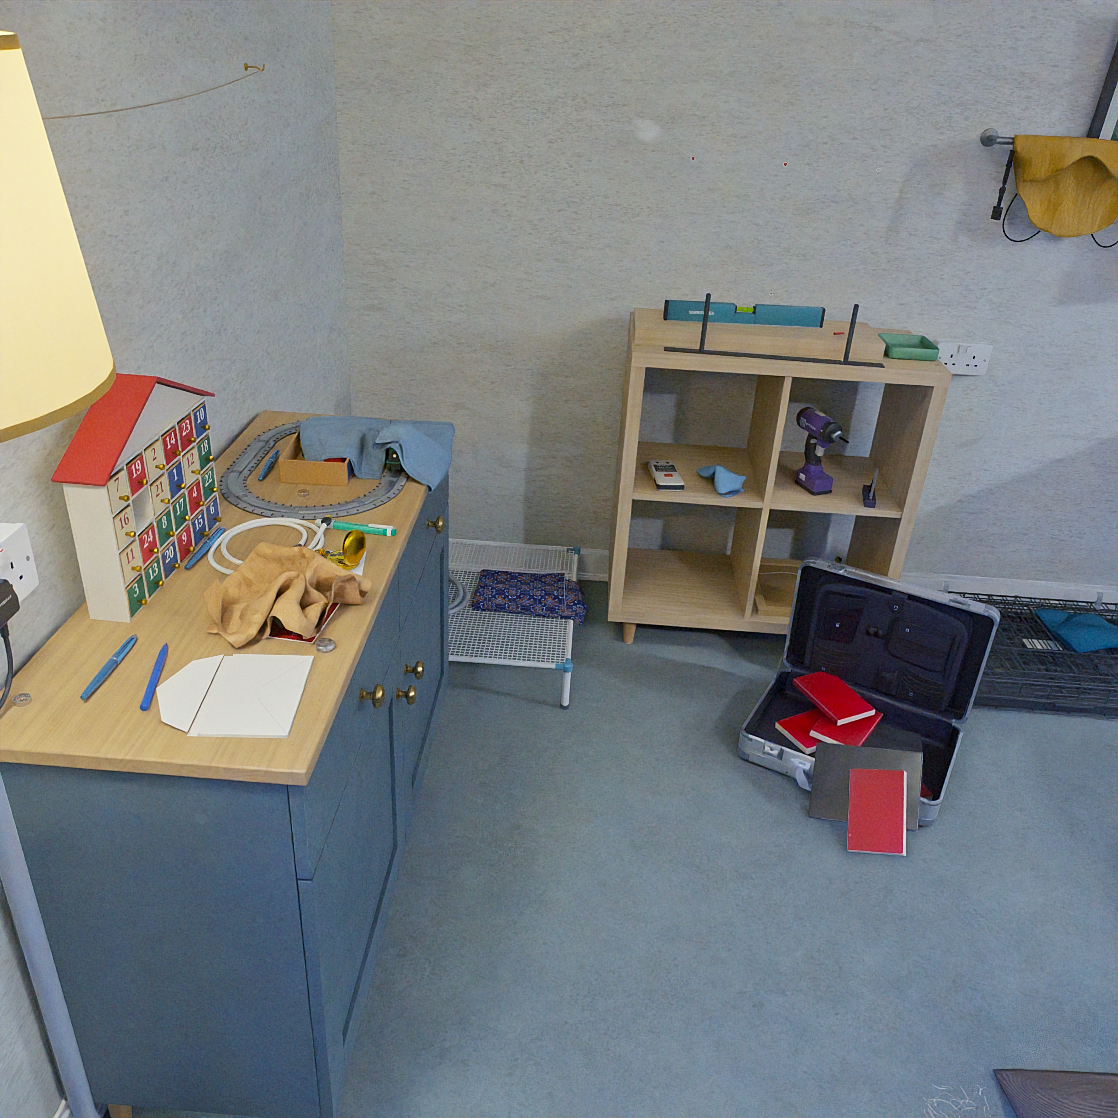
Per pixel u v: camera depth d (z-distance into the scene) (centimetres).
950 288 260.7
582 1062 163.2
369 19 238.7
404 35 239.9
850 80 238.7
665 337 236.6
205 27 166.1
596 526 300.6
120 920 122.1
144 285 150.6
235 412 193.3
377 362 279.9
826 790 217.5
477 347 276.0
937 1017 174.3
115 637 128.7
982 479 285.8
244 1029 130.9
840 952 185.7
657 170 251.1
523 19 236.7
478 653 267.9
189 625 132.1
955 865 207.1
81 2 127.2
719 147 247.6
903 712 241.3
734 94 241.7
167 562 141.4
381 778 161.2
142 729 112.6
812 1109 158.1
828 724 238.5
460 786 220.8
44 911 122.2
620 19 235.5
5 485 118.2
